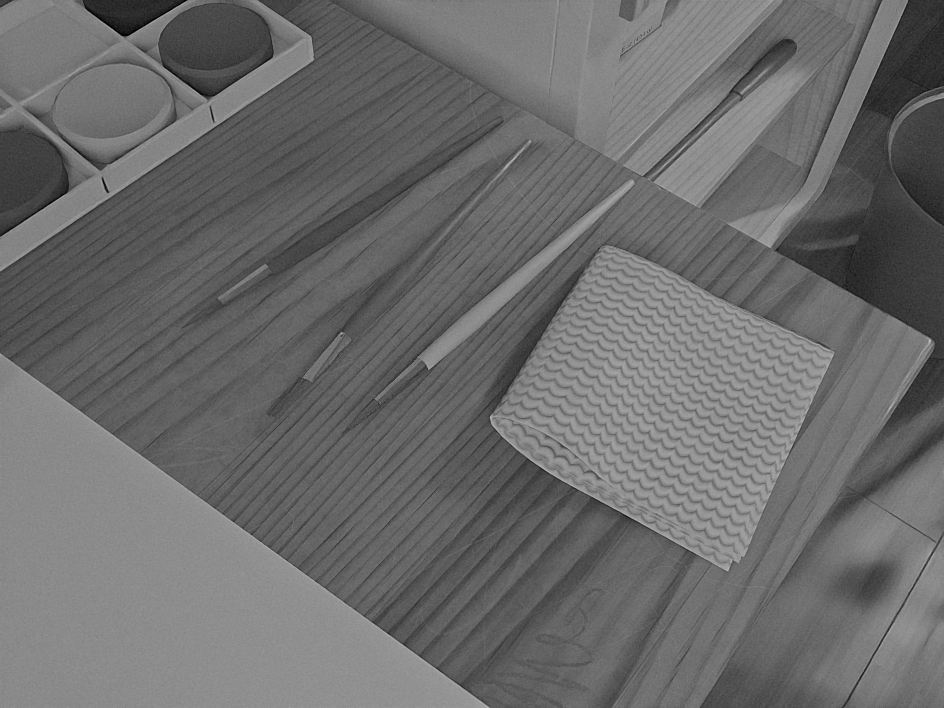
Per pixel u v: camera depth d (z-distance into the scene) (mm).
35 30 539
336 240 469
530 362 411
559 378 403
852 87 1217
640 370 417
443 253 466
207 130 503
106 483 401
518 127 510
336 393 425
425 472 406
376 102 518
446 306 450
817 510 400
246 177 489
